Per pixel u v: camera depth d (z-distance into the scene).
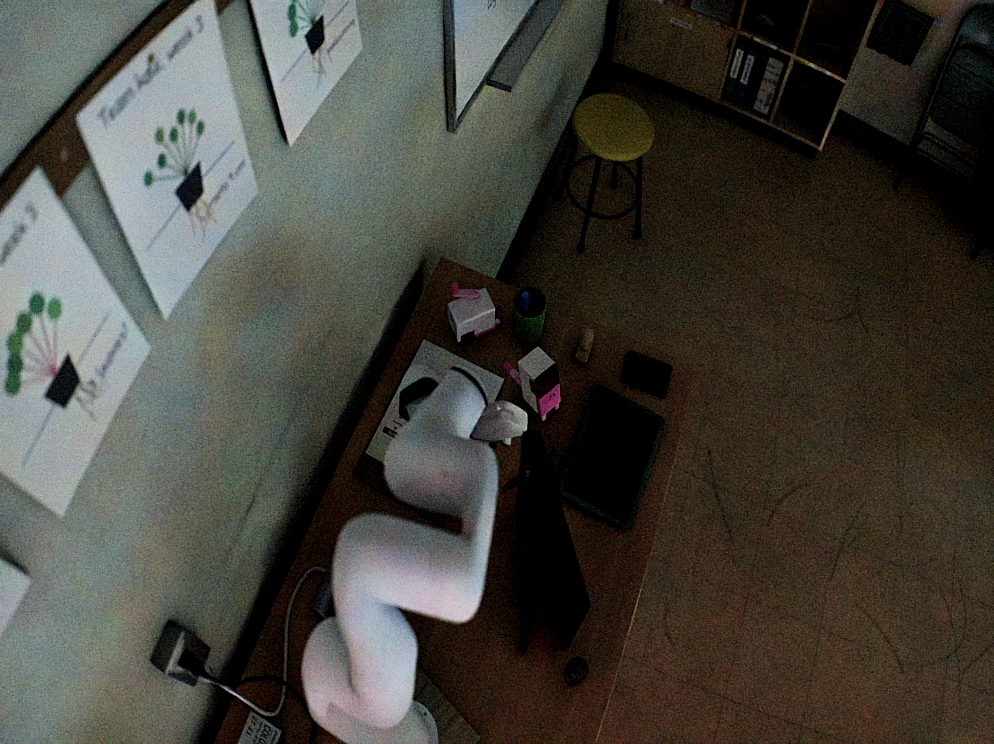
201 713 1.060
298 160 0.924
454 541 0.691
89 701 0.715
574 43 2.472
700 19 2.706
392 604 0.719
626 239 2.657
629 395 1.439
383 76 1.094
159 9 0.540
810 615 1.967
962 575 2.026
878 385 2.398
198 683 1.029
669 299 2.527
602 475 1.333
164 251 0.675
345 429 1.432
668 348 2.421
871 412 2.337
